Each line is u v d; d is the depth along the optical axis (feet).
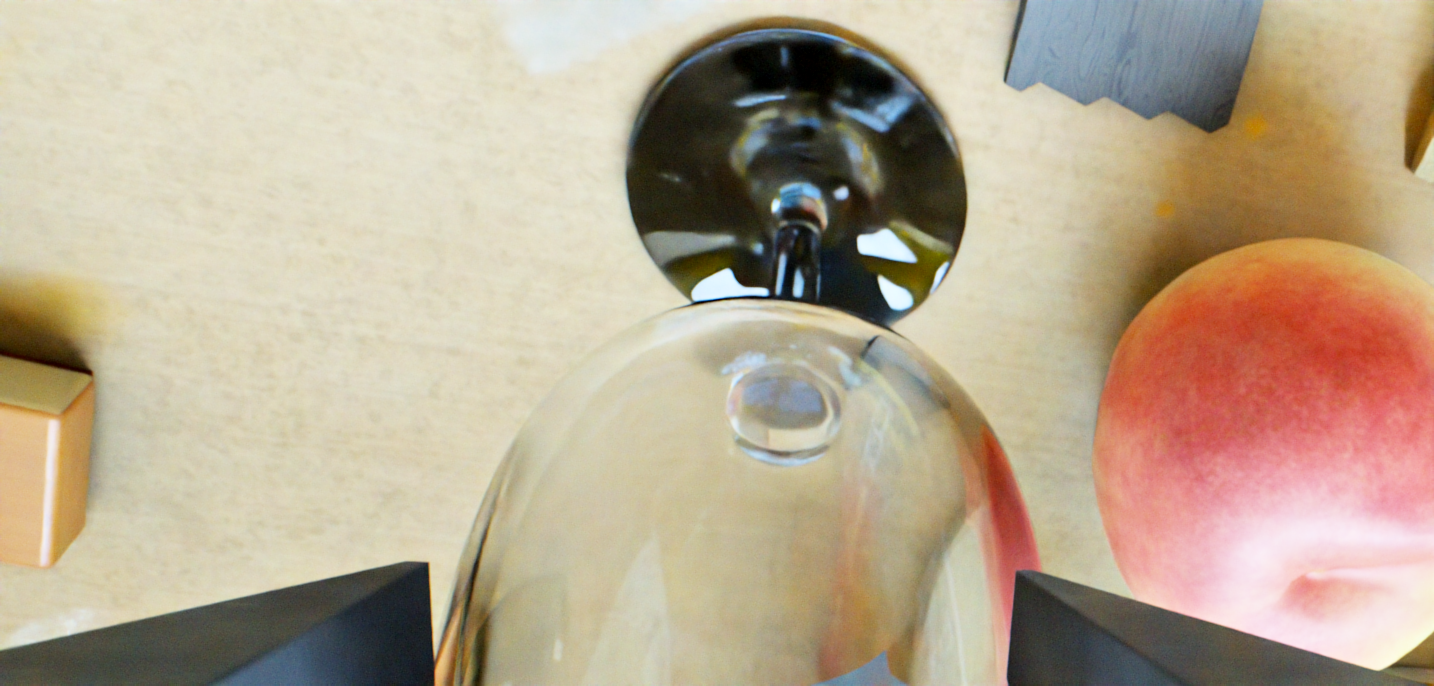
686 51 0.899
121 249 0.879
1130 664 0.357
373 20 0.852
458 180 0.904
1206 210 1.024
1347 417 0.864
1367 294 0.898
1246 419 0.866
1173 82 0.956
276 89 0.857
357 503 0.985
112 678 0.270
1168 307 0.926
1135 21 0.923
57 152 0.847
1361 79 1.005
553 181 0.917
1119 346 0.954
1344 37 0.989
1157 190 1.009
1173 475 0.881
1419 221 1.066
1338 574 0.919
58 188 0.856
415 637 0.384
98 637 0.295
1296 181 1.029
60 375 0.880
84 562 0.962
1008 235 1.000
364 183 0.892
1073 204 1.000
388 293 0.926
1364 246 1.065
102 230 0.872
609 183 0.925
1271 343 0.874
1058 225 1.005
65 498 0.889
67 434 0.868
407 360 0.948
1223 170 1.013
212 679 0.275
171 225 0.879
